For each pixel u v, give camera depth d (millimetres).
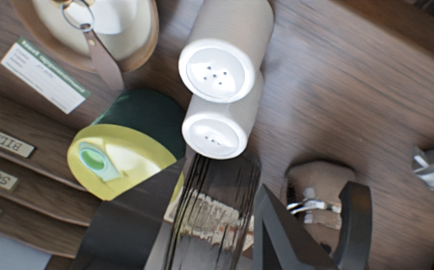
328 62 310
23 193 403
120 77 323
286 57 315
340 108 341
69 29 330
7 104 430
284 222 156
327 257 143
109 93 392
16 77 406
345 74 314
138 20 311
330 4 275
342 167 383
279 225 154
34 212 419
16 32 360
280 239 150
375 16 283
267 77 334
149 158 309
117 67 316
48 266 415
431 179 339
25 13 309
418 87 308
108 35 331
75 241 420
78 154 329
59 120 443
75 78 387
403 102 322
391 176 389
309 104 345
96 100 404
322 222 341
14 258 402
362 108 335
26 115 432
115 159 315
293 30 296
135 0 301
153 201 133
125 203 125
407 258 490
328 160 392
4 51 382
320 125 360
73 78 388
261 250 163
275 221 159
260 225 172
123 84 328
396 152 364
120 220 107
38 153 412
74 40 333
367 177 398
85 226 434
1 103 428
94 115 422
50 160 413
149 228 108
